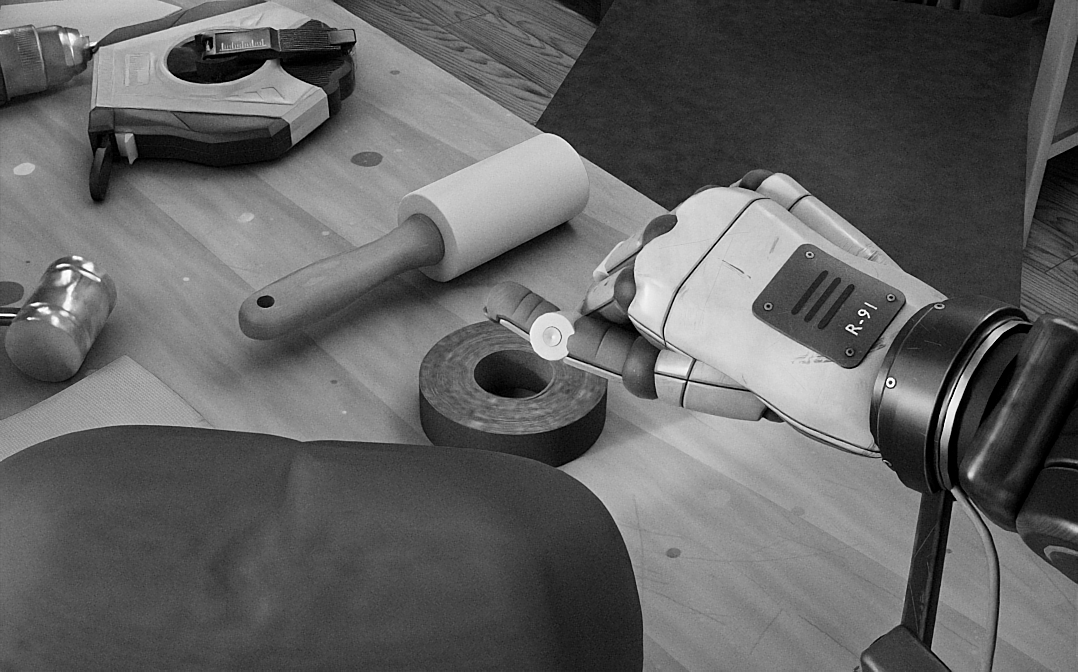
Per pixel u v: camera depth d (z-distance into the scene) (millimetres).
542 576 422
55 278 731
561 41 3039
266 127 884
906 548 640
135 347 751
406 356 748
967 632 600
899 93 1904
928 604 430
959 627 602
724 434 701
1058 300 2302
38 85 949
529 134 937
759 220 485
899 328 458
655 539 643
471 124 947
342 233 841
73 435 474
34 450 465
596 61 1965
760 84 1918
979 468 423
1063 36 2149
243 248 827
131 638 427
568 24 3108
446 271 790
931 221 1649
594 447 692
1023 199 1692
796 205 496
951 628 602
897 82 1930
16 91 946
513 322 513
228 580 426
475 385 690
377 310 780
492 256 801
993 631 417
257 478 442
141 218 852
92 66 1012
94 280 742
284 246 829
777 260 477
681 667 585
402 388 727
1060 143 2312
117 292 791
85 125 943
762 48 2006
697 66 1958
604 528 447
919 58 1991
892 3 2140
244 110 895
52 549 430
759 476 677
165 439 460
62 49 945
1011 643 595
